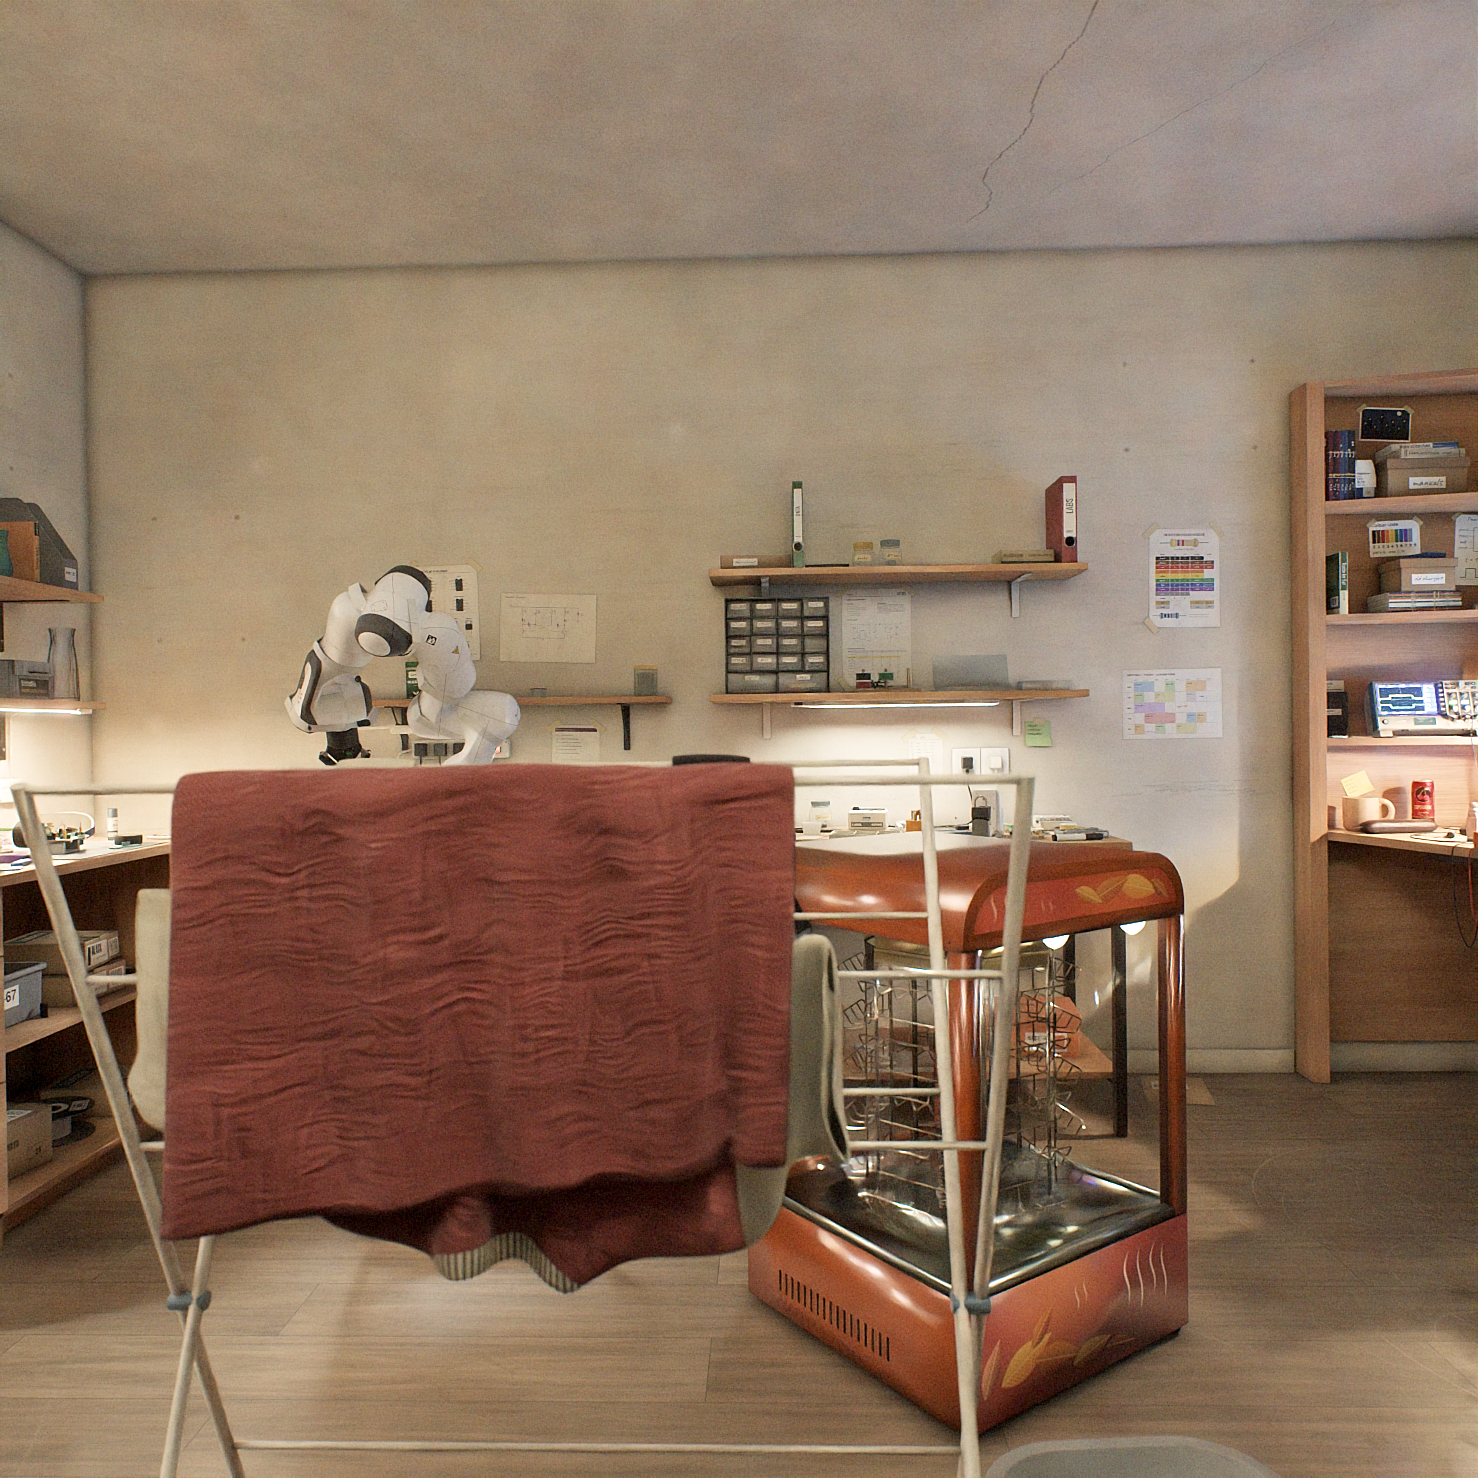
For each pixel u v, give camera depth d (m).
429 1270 2.237
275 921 0.810
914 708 3.465
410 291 3.505
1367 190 3.079
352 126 2.688
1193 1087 3.273
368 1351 1.946
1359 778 3.402
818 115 2.667
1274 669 3.428
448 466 3.506
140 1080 0.836
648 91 2.557
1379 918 3.405
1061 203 3.132
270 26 2.305
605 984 0.808
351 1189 0.813
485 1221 0.834
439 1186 0.812
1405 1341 1.934
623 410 3.486
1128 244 3.405
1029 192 3.065
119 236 3.261
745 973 0.799
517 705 2.600
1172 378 3.430
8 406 3.178
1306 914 3.347
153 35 2.329
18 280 3.228
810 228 3.268
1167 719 3.438
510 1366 1.894
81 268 3.479
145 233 3.244
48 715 3.337
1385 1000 3.407
